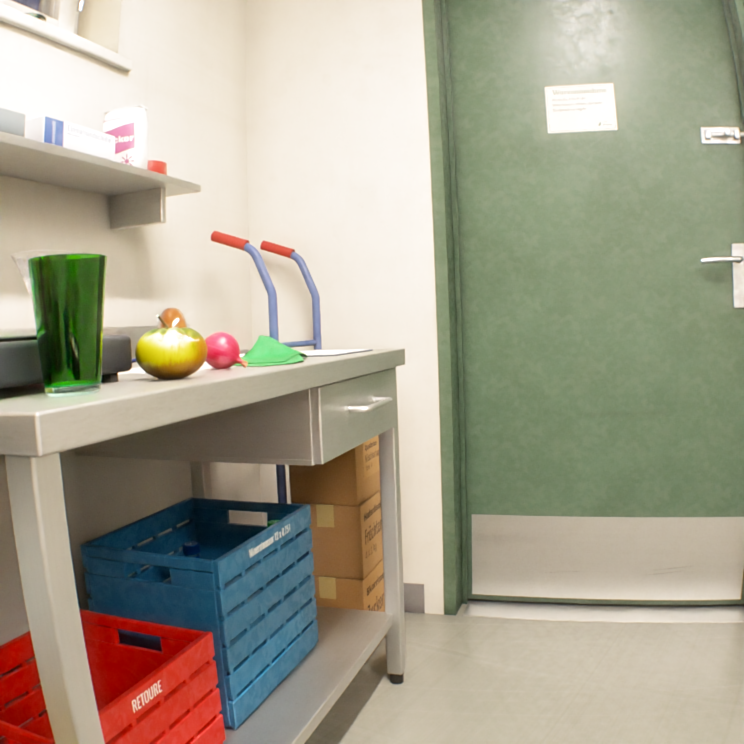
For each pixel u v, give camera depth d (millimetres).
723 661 1700
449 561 2180
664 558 2095
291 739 1171
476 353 2221
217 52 2062
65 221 1461
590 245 2088
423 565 2211
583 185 2077
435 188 2094
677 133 1975
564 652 1876
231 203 2179
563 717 1534
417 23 2064
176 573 1196
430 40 2054
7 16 1194
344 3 2126
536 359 2167
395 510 1713
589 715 1530
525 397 2187
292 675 1421
